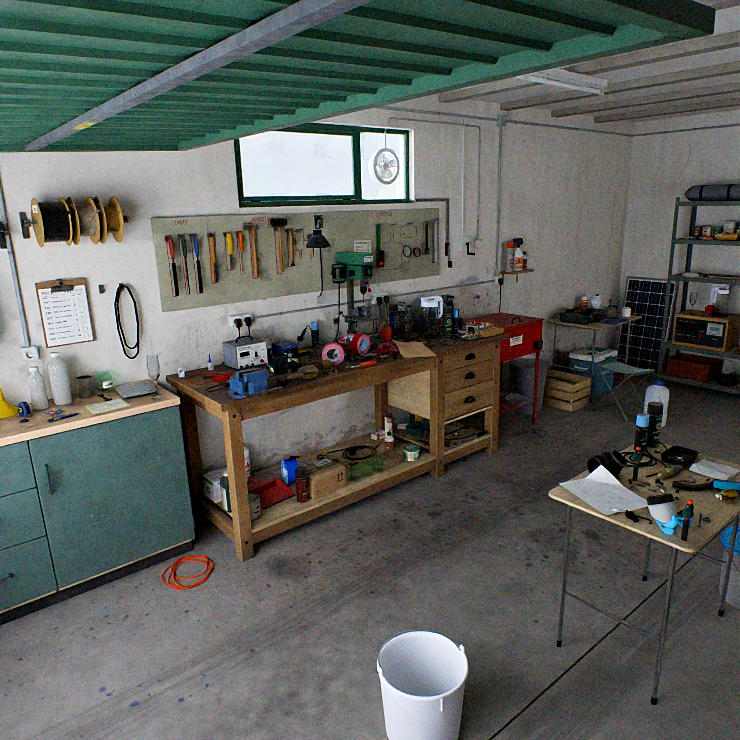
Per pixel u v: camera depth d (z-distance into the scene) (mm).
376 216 3993
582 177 5523
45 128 1819
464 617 2611
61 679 2312
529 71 1193
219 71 1194
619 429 4701
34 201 2584
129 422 2765
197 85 1323
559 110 4971
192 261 3230
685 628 2494
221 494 3277
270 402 3004
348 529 3357
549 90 4120
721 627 2491
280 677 2301
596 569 2921
